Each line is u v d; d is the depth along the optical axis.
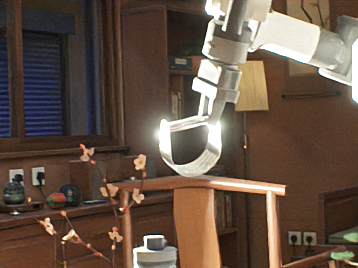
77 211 4.096
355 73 1.967
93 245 4.215
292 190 5.966
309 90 5.873
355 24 2.074
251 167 6.124
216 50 1.774
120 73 5.150
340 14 5.761
